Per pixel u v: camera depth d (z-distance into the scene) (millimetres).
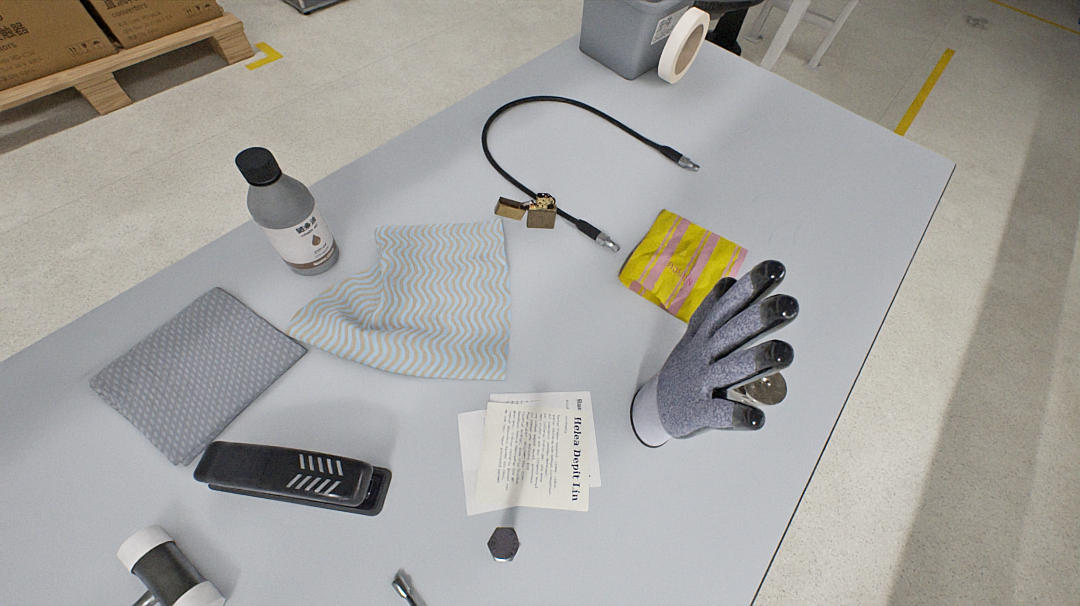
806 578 1087
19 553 351
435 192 593
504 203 551
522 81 743
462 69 2060
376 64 2019
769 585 1072
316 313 465
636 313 522
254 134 1713
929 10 2867
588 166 648
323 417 427
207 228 1464
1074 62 2670
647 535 399
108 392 410
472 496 402
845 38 2562
